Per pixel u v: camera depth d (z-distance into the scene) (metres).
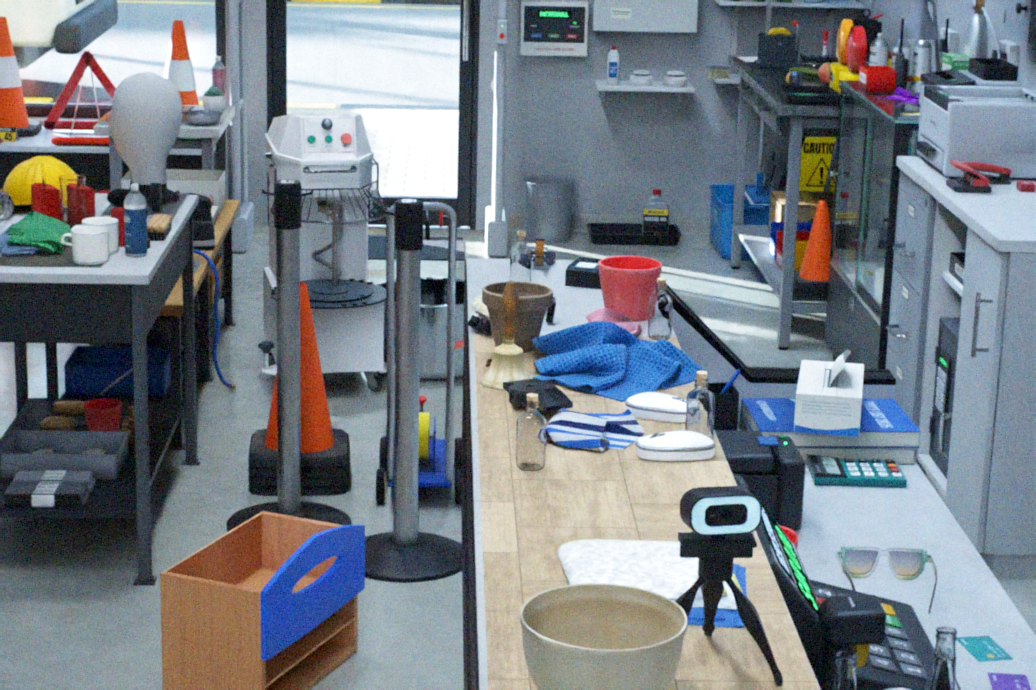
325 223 6.428
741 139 8.532
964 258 5.833
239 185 8.680
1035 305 5.088
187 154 8.620
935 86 6.099
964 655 2.925
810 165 9.074
